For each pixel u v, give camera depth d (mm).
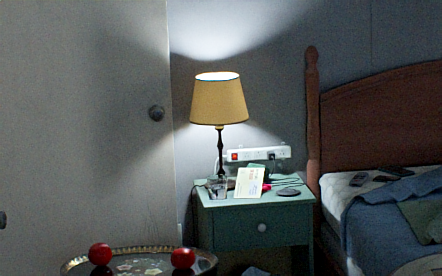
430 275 3266
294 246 4742
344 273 4340
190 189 4737
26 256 4620
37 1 4387
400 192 4259
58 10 4402
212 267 4136
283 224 4389
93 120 4514
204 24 4587
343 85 4672
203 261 4259
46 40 4425
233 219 4356
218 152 4717
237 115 4429
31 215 4582
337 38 4677
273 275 4627
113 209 4606
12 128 4493
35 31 4413
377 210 4137
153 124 4539
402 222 3986
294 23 4638
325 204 4610
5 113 4477
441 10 4712
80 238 4622
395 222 3989
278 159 4760
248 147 4730
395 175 4592
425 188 4316
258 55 4647
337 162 4733
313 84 4624
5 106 4470
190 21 4576
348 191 4392
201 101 4424
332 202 4475
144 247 4409
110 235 4630
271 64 4663
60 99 4483
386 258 3709
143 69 4484
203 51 4612
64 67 4455
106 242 4635
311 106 4651
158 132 4548
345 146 4722
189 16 4571
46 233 4604
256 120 4709
